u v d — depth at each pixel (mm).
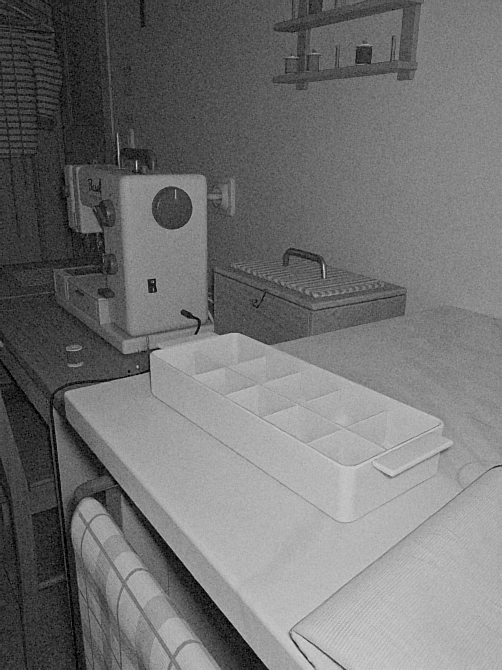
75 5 2073
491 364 591
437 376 558
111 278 938
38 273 1475
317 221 1014
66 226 2521
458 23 728
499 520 311
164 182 875
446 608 260
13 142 2020
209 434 441
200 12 1207
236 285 902
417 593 259
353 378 550
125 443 426
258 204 1152
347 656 232
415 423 399
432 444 352
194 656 315
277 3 1004
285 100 1030
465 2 716
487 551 294
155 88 1430
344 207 953
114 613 385
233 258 1265
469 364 590
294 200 1057
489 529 304
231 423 409
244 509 352
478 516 306
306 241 1049
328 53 923
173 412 476
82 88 2155
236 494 367
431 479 387
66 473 960
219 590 308
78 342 988
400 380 547
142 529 533
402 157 837
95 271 1164
